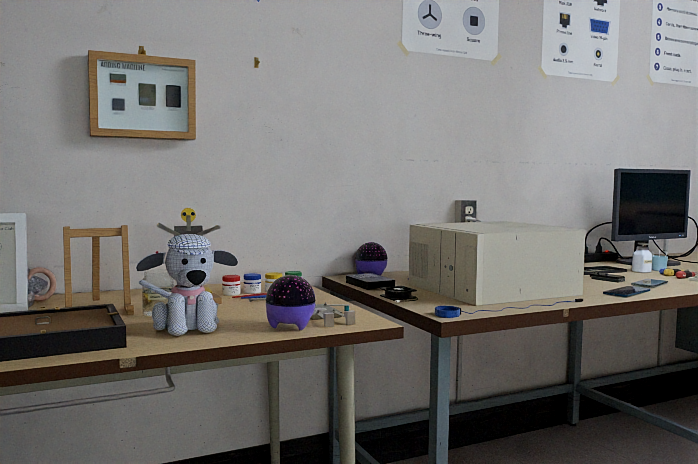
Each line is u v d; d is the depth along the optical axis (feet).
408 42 7.242
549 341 8.627
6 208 5.565
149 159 6.074
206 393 6.520
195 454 6.521
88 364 3.684
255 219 6.601
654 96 9.157
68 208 5.789
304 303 4.420
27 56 5.540
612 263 8.336
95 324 4.105
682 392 9.932
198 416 6.502
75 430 5.976
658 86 9.178
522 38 7.985
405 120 7.316
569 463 7.582
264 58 6.501
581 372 8.955
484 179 7.900
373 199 7.213
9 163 5.546
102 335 3.927
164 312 4.404
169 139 6.142
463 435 8.027
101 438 6.088
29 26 5.528
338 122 6.936
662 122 9.280
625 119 8.930
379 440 7.463
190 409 6.458
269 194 6.647
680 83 9.377
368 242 6.991
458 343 7.885
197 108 6.238
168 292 4.601
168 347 4.014
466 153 7.743
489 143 7.888
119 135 5.773
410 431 7.657
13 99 5.519
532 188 8.264
